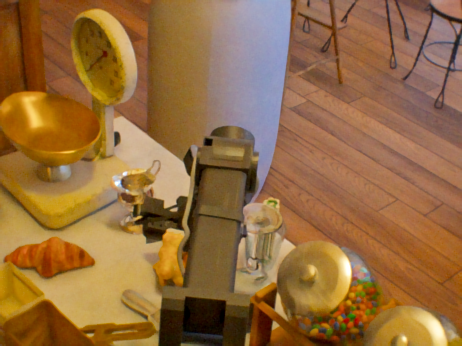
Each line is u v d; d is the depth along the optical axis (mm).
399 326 1025
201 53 2524
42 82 2869
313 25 4459
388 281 2758
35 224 1506
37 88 2867
